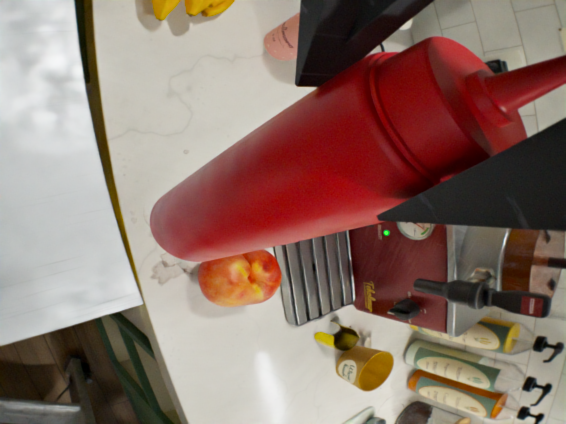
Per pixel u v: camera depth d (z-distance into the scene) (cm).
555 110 53.9
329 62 9.4
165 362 44.3
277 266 44.1
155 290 43.2
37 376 111.8
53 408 89.3
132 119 40.2
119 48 38.3
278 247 51.6
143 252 42.2
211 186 14.1
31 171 31.8
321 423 61.9
